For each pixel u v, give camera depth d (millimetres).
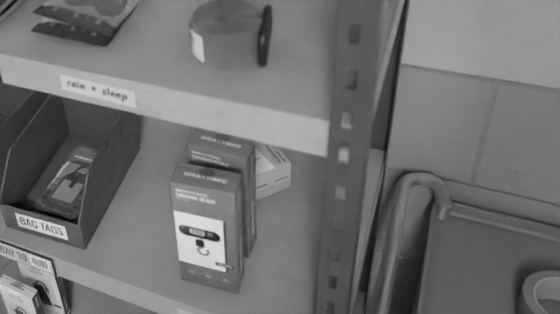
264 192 1081
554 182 1034
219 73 731
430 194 1158
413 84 1053
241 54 723
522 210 1089
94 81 769
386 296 928
